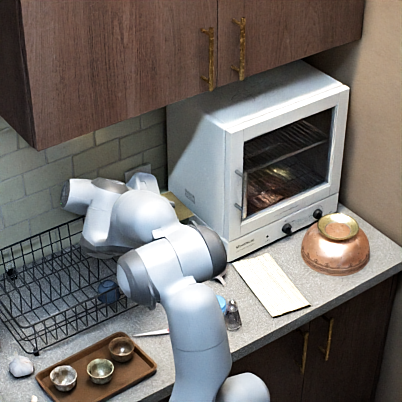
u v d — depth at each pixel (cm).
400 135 246.8
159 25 201.5
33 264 244.9
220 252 172.4
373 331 276.9
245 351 232.3
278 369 254.3
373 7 237.2
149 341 232.1
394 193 257.8
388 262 257.0
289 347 251.8
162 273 168.0
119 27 195.2
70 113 199.1
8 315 239.7
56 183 248.3
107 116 205.8
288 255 260.0
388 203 261.7
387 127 250.3
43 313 240.5
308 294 246.4
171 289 168.2
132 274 167.2
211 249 171.6
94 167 253.6
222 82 222.0
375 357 286.7
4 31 190.3
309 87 248.5
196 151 247.5
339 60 257.3
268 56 227.0
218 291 247.7
